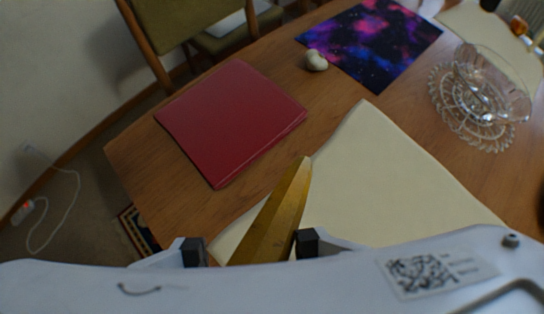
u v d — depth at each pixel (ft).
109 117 4.449
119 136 1.467
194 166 1.355
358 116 1.442
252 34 2.652
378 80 1.549
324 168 1.313
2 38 2.031
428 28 1.811
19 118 2.974
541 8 4.360
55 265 0.222
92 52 3.348
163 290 0.196
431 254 0.210
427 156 1.312
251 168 1.335
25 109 2.985
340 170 1.304
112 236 3.657
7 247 3.515
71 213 3.837
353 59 1.636
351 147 1.358
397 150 1.337
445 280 0.166
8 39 2.118
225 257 1.144
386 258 0.220
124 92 4.378
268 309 0.171
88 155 4.334
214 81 1.555
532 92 1.518
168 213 1.248
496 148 1.311
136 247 3.558
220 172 1.292
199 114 1.451
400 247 0.239
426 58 1.656
